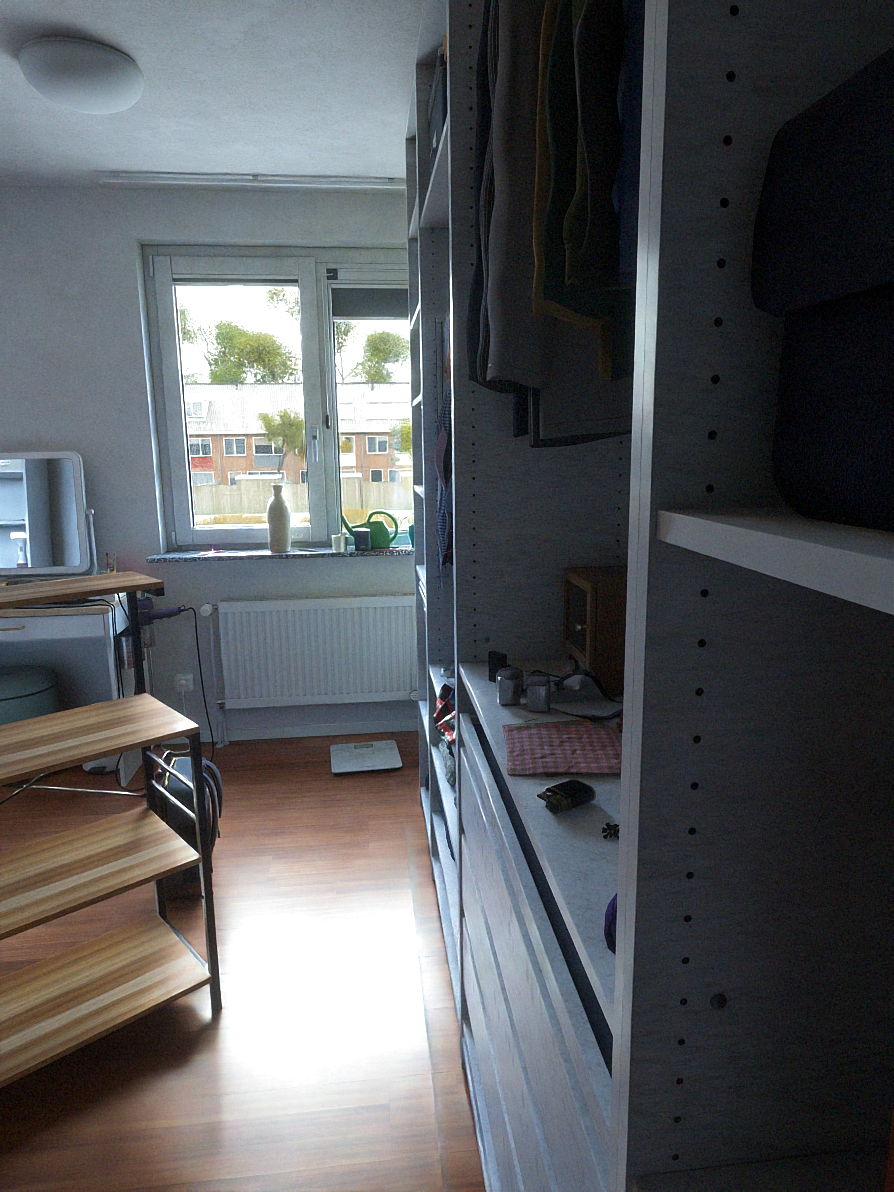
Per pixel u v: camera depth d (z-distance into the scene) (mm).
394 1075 1665
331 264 3341
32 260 3113
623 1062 539
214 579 3438
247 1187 1417
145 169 2893
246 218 3173
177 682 3465
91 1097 1619
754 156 421
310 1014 1847
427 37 1844
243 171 2928
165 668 3489
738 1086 539
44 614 2925
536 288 852
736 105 415
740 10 406
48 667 3312
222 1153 1486
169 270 3251
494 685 1357
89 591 1666
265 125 2512
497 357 1126
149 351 3310
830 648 483
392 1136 1518
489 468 1437
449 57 1298
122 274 3160
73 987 1807
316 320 3356
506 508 1455
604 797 923
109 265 3149
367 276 3368
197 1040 1771
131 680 3220
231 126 2516
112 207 3109
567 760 1014
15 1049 1623
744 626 474
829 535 319
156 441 3372
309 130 2557
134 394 3253
